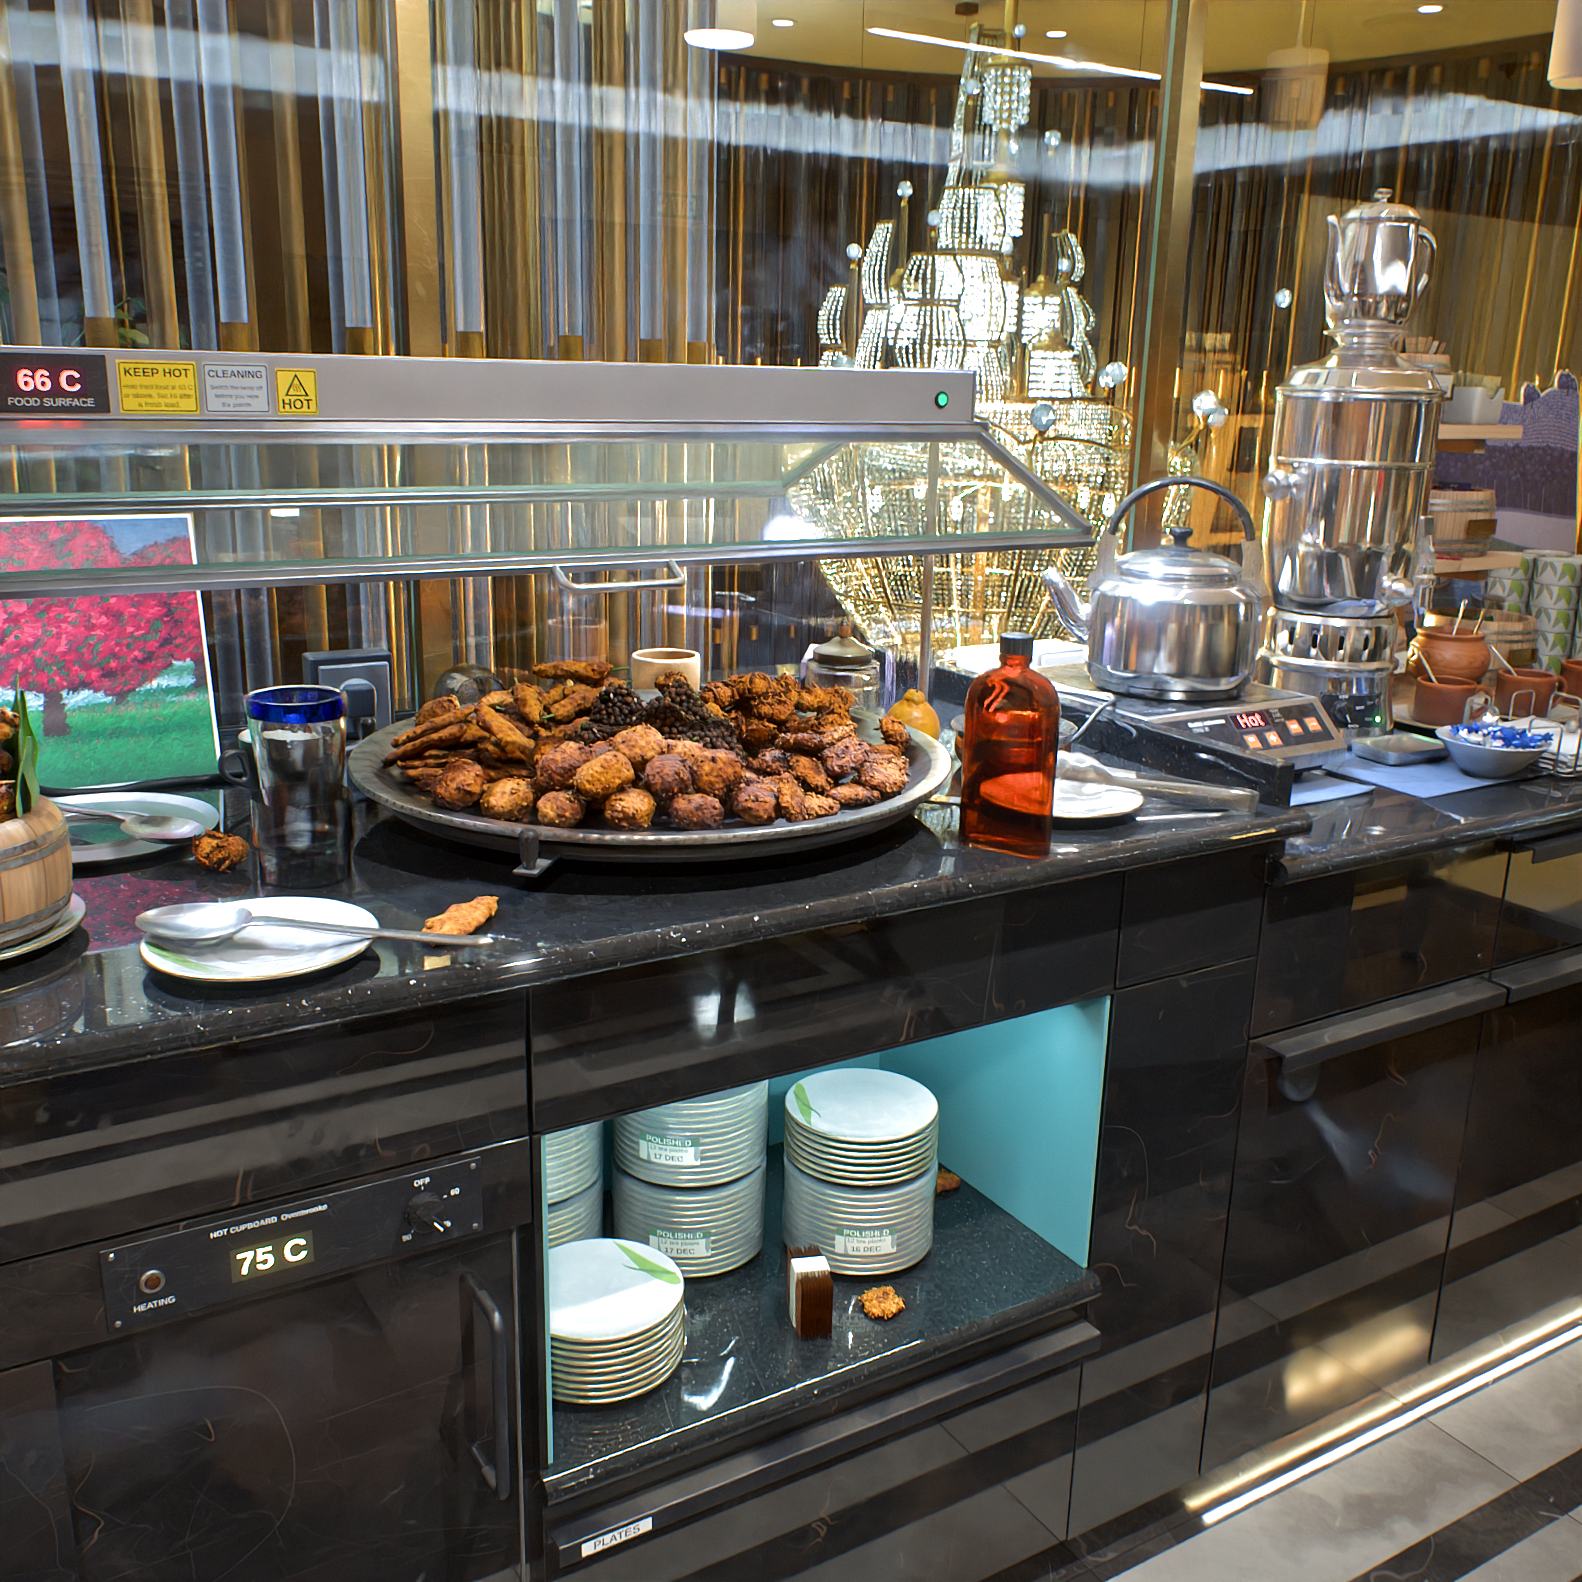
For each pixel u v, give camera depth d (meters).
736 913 1.298
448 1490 1.347
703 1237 1.628
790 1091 1.713
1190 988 1.672
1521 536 3.040
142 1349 1.167
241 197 1.954
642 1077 1.321
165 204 1.842
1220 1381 1.883
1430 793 1.962
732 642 5.726
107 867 1.373
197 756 1.663
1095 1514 1.815
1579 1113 2.185
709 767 1.384
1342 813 1.869
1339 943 1.793
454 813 1.360
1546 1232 2.220
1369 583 2.118
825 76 5.312
